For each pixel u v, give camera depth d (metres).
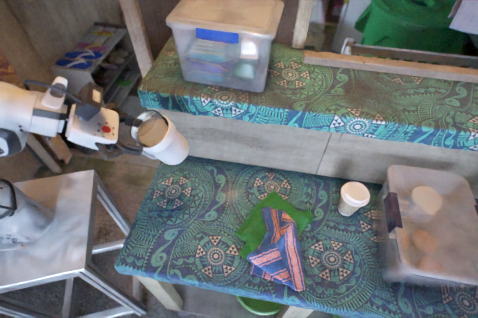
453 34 1.957
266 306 1.524
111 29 2.448
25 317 1.147
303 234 0.977
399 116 0.826
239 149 1.095
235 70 0.868
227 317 1.494
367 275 0.898
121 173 2.139
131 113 2.540
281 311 1.223
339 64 0.965
